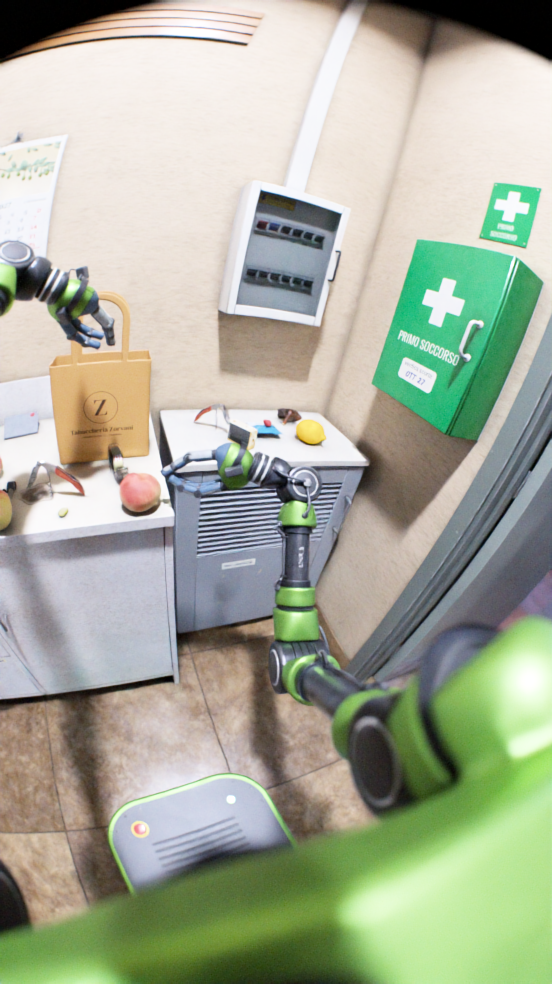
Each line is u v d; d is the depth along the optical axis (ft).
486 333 1.673
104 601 2.566
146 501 2.042
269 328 3.229
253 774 3.448
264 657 4.673
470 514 2.543
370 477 3.712
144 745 3.425
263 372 3.597
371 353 3.303
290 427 3.687
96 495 2.195
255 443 3.231
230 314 2.976
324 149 1.759
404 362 2.396
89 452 2.421
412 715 0.623
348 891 0.195
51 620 2.469
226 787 2.626
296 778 3.498
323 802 3.300
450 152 1.373
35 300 2.081
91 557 2.212
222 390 3.583
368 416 3.565
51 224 1.614
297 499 2.050
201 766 3.402
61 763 2.956
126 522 2.082
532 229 1.264
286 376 3.732
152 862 1.943
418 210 2.074
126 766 3.180
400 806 0.648
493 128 0.826
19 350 2.336
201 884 0.268
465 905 0.165
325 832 3.016
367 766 0.807
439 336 2.021
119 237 2.000
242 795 2.595
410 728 0.614
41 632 2.517
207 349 3.173
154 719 3.695
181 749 3.502
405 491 3.254
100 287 2.287
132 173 1.543
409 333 2.265
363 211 2.415
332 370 3.870
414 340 2.242
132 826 2.145
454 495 2.710
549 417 1.870
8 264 0.833
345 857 0.274
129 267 2.259
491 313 1.585
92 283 2.225
